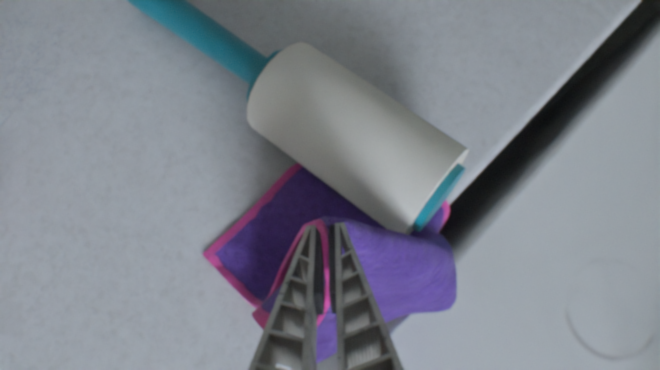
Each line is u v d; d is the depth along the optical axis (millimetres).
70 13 287
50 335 237
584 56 296
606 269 324
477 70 288
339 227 144
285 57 223
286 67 221
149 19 288
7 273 244
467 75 287
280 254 250
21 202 254
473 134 277
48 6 287
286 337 105
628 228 333
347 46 289
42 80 274
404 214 204
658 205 339
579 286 321
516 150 658
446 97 282
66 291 243
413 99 281
